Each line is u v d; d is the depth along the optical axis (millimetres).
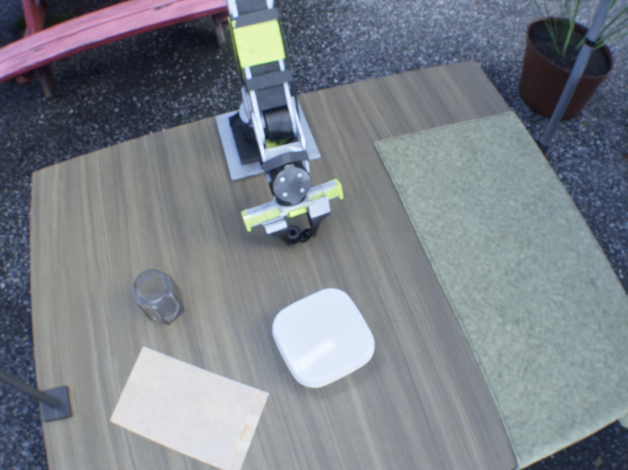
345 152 1103
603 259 958
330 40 2599
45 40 2160
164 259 980
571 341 877
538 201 1031
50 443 797
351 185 1059
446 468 780
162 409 831
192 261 977
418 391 847
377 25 2666
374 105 1173
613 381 834
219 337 900
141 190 1064
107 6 2891
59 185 1079
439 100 1181
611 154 2208
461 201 1032
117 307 930
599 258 959
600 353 863
